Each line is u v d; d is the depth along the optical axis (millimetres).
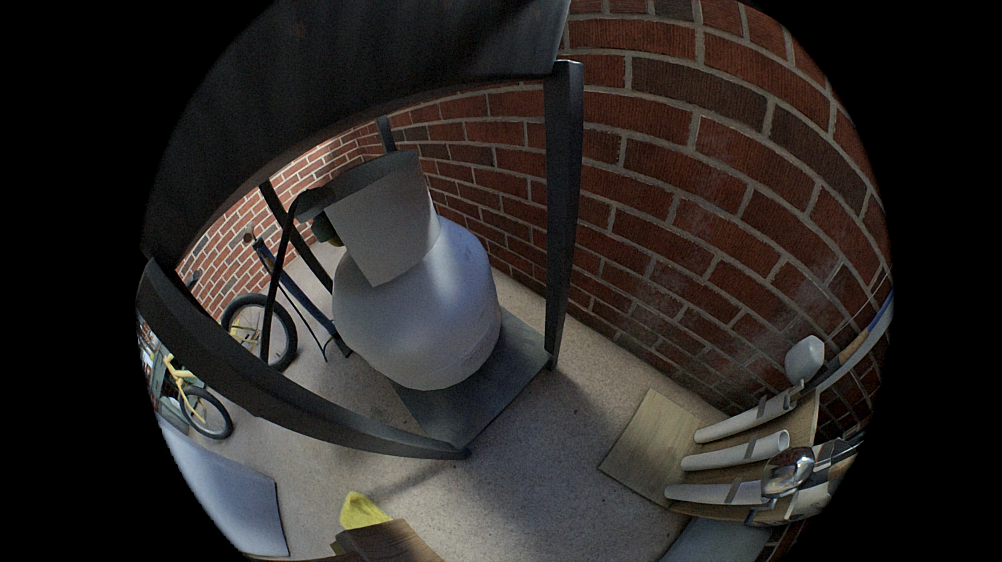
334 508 330
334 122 71
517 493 415
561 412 546
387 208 213
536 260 686
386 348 270
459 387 500
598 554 271
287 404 93
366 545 68
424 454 286
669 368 534
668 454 404
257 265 978
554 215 264
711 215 264
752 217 207
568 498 394
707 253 304
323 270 500
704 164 226
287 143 56
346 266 289
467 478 445
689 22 80
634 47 168
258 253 344
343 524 298
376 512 349
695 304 377
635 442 446
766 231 197
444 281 293
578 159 212
